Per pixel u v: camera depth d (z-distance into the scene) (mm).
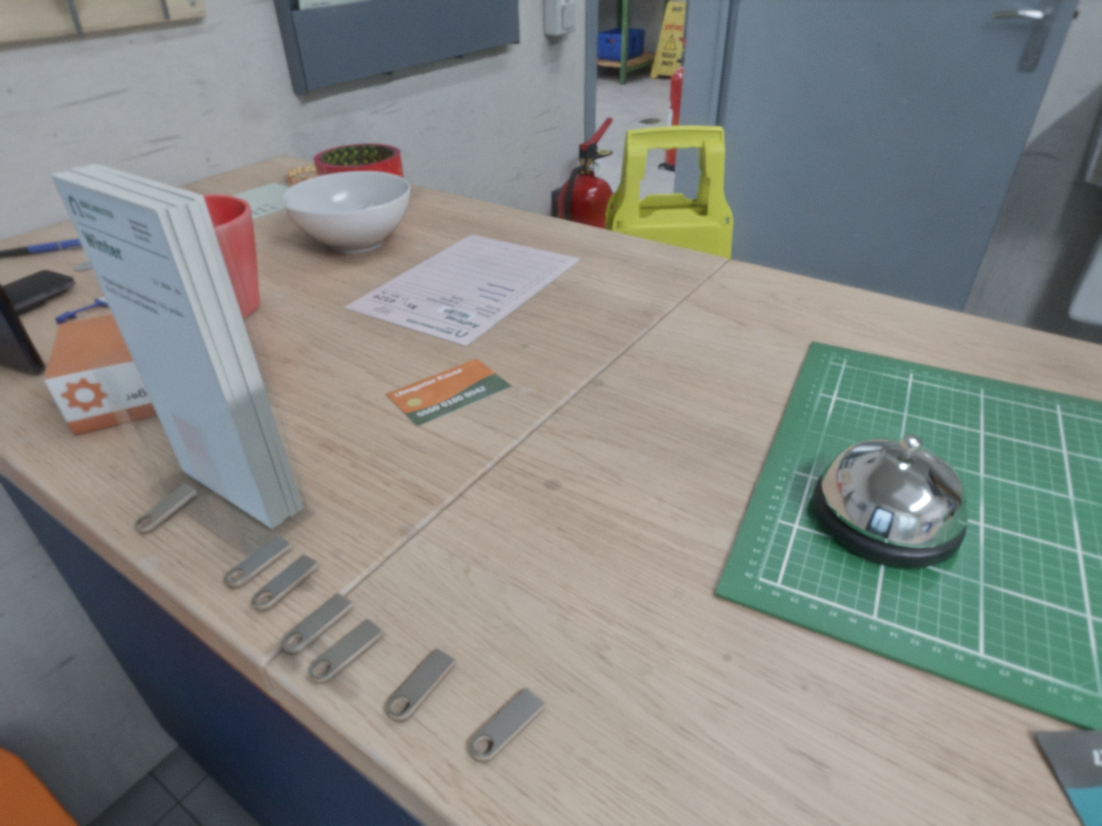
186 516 439
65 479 471
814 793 295
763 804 292
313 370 577
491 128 1508
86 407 502
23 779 828
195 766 1309
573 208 1695
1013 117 2022
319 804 725
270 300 683
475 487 456
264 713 655
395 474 468
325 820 752
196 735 1030
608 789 298
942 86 2089
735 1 2368
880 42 2131
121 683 1190
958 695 330
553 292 685
